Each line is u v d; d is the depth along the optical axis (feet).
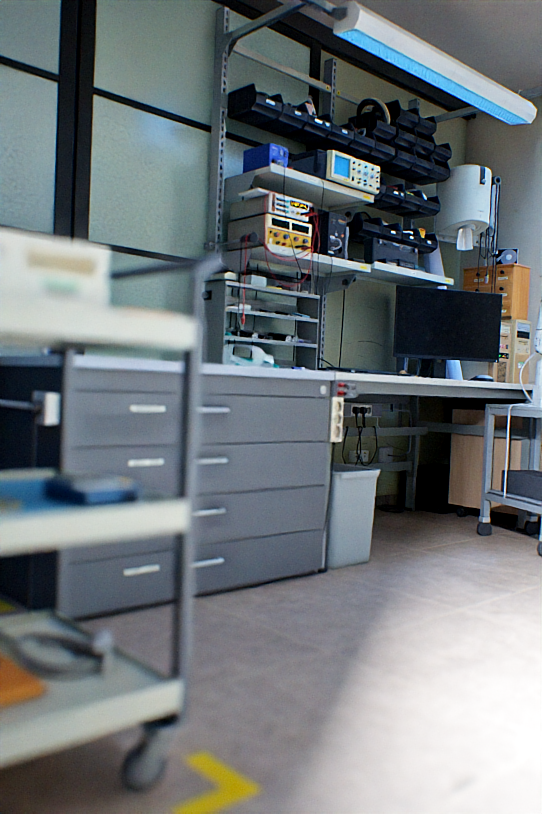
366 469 9.564
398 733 4.738
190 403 3.892
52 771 4.107
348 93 12.830
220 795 3.935
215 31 10.609
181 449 3.941
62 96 9.147
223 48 10.454
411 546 10.501
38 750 3.396
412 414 13.629
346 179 10.719
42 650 4.401
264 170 10.007
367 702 5.189
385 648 6.293
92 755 4.300
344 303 13.038
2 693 3.622
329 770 4.243
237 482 7.693
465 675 5.764
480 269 14.228
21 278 3.380
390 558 9.692
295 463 8.247
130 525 3.665
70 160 9.262
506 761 4.434
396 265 11.865
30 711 3.593
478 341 12.783
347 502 9.035
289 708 5.039
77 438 6.442
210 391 7.394
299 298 11.687
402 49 9.675
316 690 5.358
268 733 4.664
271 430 7.978
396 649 6.280
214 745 4.480
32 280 3.416
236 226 10.488
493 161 14.793
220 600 7.490
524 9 11.319
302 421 8.287
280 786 4.051
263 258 10.919
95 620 6.707
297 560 8.348
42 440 6.754
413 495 13.633
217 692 5.252
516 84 14.050
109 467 6.669
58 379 6.534
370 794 4.009
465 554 10.125
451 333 12.630
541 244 14.027
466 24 11.852
